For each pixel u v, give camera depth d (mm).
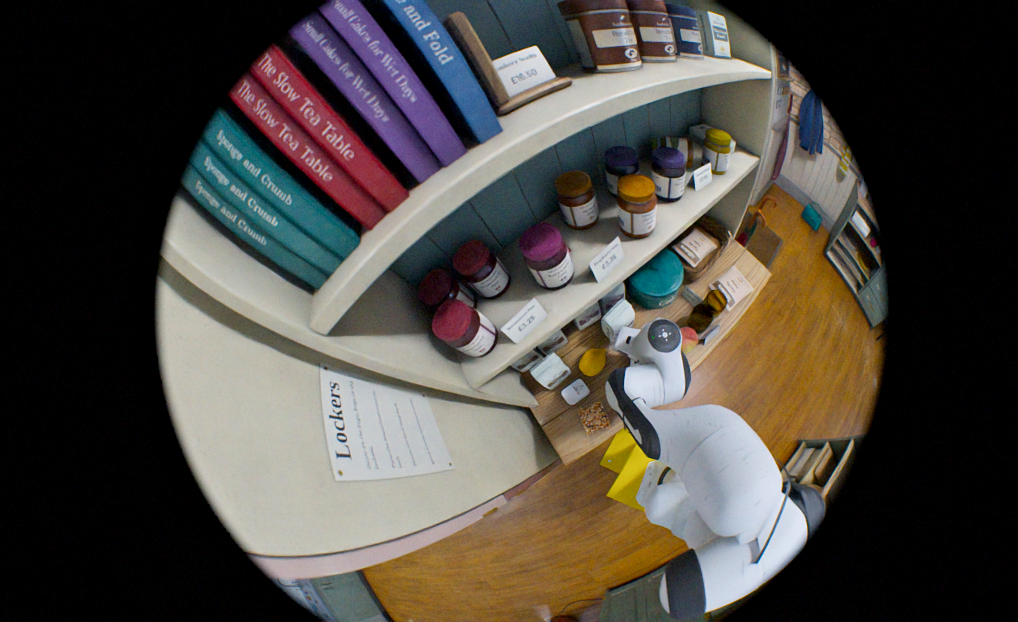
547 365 668
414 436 301
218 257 81
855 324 605
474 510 285
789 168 1131
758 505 88
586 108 152
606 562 951
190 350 56
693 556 112
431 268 475
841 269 767
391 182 161
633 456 685
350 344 217
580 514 1199
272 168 89
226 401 82
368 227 180
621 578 838
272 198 103
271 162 87
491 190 414
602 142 429
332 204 163
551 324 414
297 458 126
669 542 868
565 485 1331
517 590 989
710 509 127
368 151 132
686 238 767
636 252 408
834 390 636
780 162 1052
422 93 119
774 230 1349
